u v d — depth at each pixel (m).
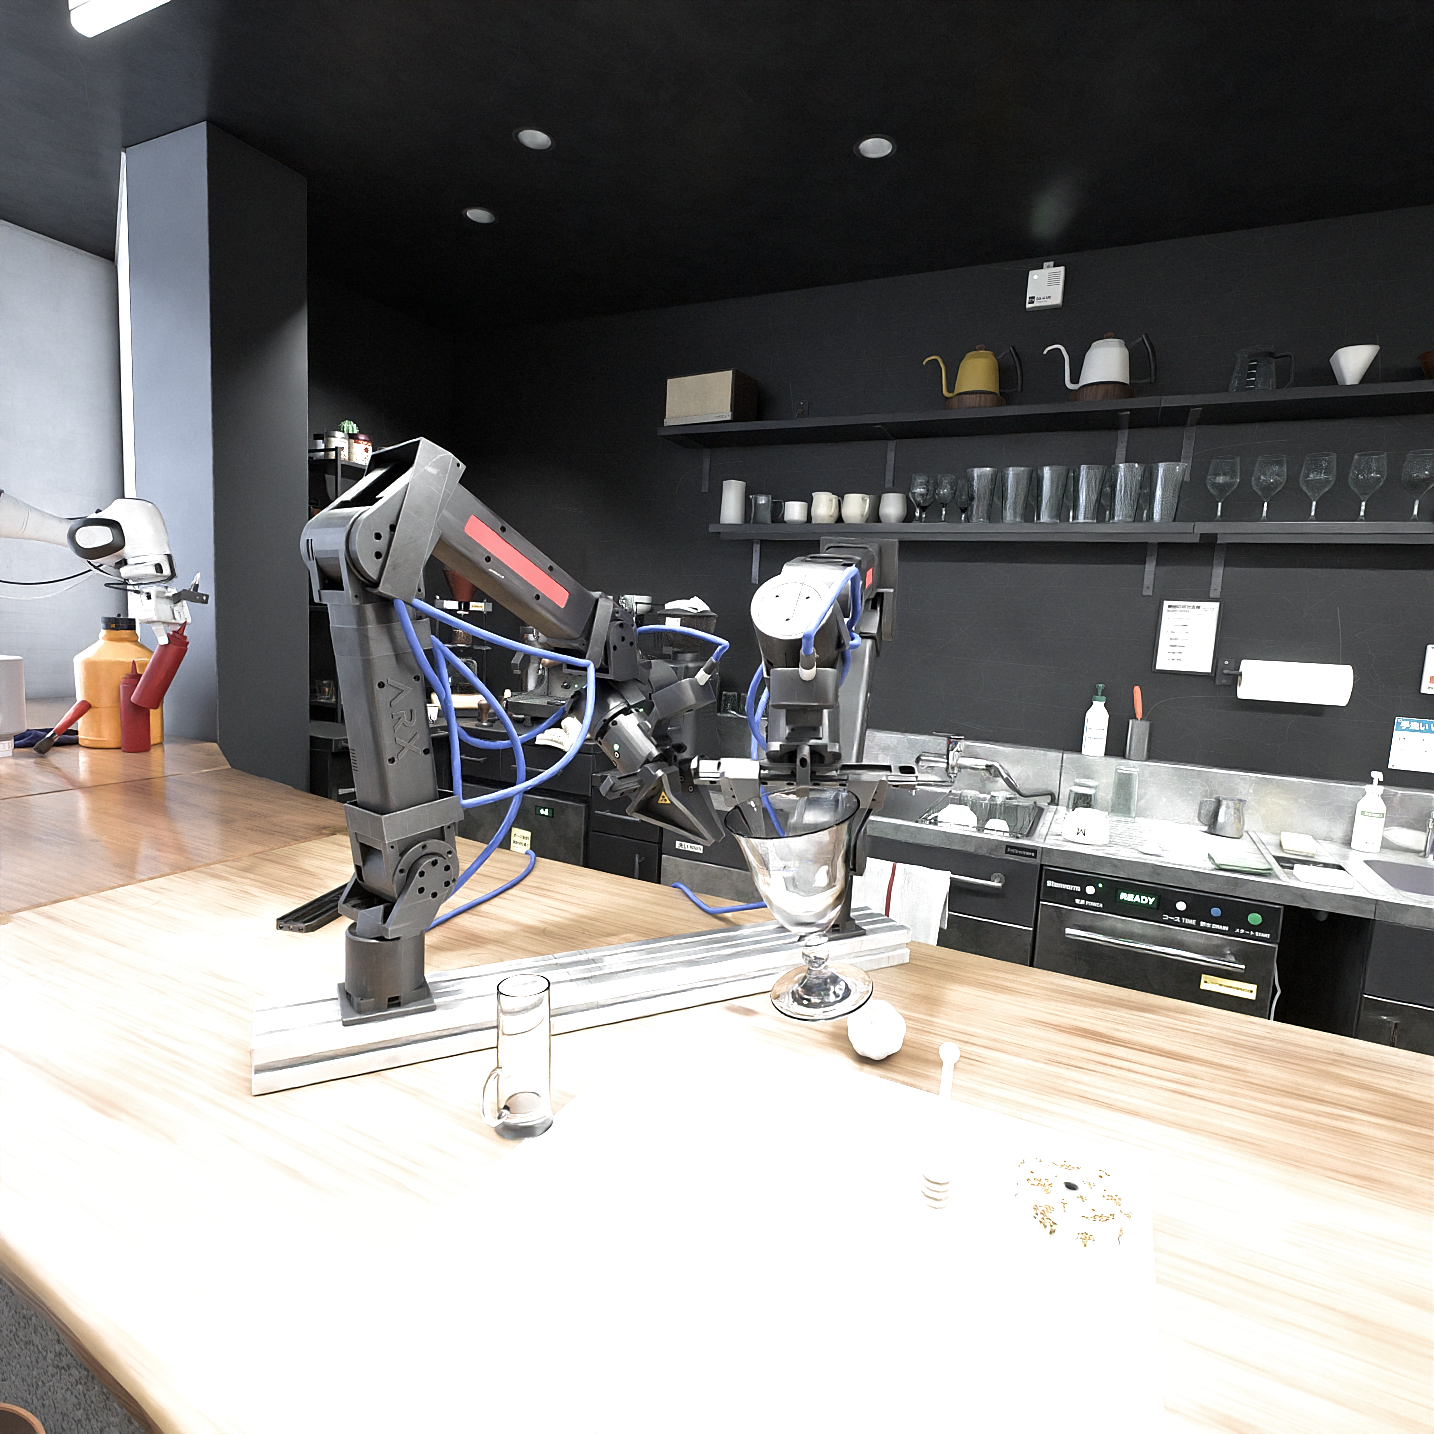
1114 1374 0.412
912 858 2.007
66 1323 0.426
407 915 0.642
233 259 1.948
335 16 1.510
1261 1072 0.717
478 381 3.221
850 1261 0.476
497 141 1.884
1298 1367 0.423
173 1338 0.404
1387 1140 0.627
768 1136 0.588
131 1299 0.425
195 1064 0.640
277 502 2.111
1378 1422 0.395
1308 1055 0.752
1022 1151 0.587
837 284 2.565
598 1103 0.617
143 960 0.814
